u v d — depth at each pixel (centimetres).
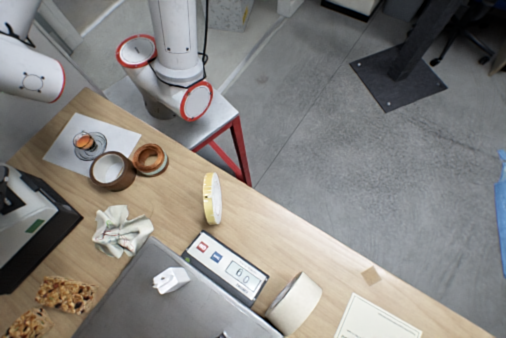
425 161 156.9
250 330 47.8
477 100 169.2
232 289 52.2
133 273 52.9
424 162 156.7
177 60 54.9
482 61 175.8
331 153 162.9
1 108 76.2
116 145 70.6
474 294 130.4
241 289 52.2
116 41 210.8
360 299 53.4
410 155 158.9
